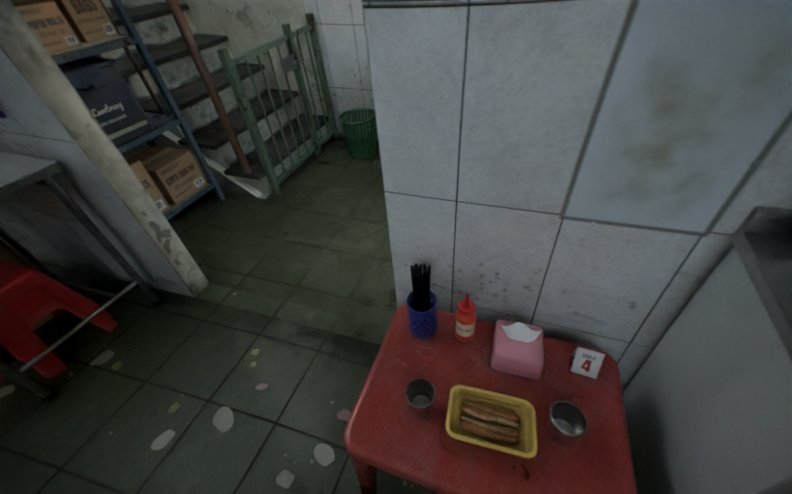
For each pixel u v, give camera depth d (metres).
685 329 0.862
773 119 0.617
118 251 1.577
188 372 1.510
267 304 1.747
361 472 0.938
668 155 0.691
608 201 0.781
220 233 2.193
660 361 0.953
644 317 0.959
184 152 2.206
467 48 0.679
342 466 1.211
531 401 0.877
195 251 2.080
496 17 0.637
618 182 0.749
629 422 1.084
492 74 0.693
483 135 0.773
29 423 1.419
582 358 0.902
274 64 2.886
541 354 0.887
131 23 1.814
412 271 0.878
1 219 1.870
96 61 1.758
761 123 0.624
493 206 0.883
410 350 0.995
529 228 0.890
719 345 0.735
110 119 1.802
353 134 2.857
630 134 0.686
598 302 0.975
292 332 1.614
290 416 1.342
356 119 2.810
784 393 0.574
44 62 1.179
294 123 2.935
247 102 2.094
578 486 0.755
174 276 1.723
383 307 1.687
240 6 2.690
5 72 1.155
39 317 1.490
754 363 0.640
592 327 1.043
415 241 1.049
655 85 0.629
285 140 2.475
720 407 0.705
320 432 1.292
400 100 0.783
